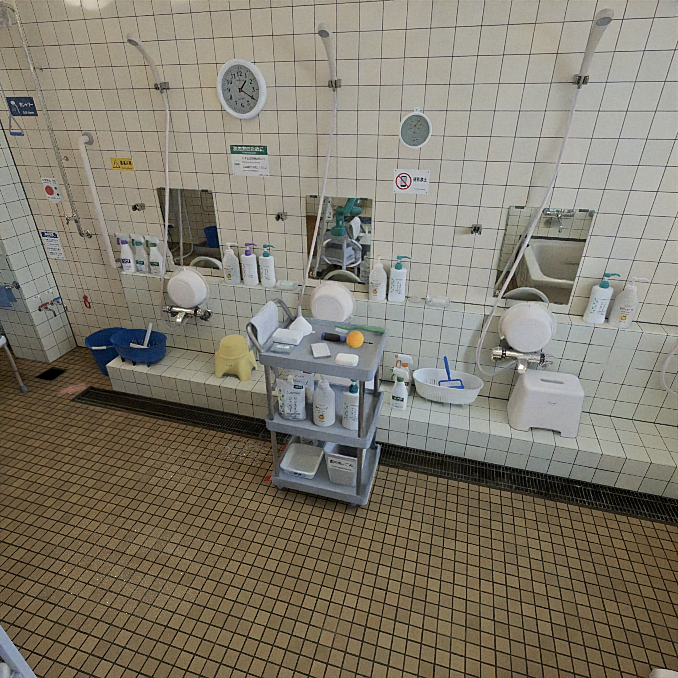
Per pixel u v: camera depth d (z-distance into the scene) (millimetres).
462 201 2029
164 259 2545
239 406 2523
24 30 2234
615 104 1702
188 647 1471
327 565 1728
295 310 2457
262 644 1478
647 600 1600
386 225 2183
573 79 1692
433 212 2089
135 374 2647
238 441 2359
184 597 1619
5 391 2775
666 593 1623
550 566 1718
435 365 2370
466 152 1928
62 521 1914
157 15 2021
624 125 1725
